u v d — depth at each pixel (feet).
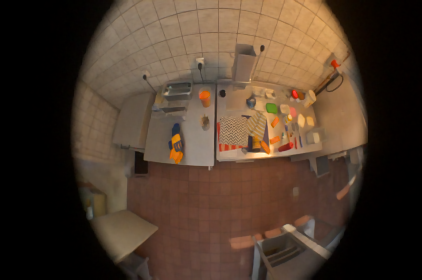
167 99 2.859
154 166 5.086
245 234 4.076
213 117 2.830
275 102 3.032
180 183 4.883
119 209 3.956
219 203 4.627
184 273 3.156
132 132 2.526
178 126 2.562
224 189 4.846
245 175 5.052
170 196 4.640
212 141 2.629
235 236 4.059
